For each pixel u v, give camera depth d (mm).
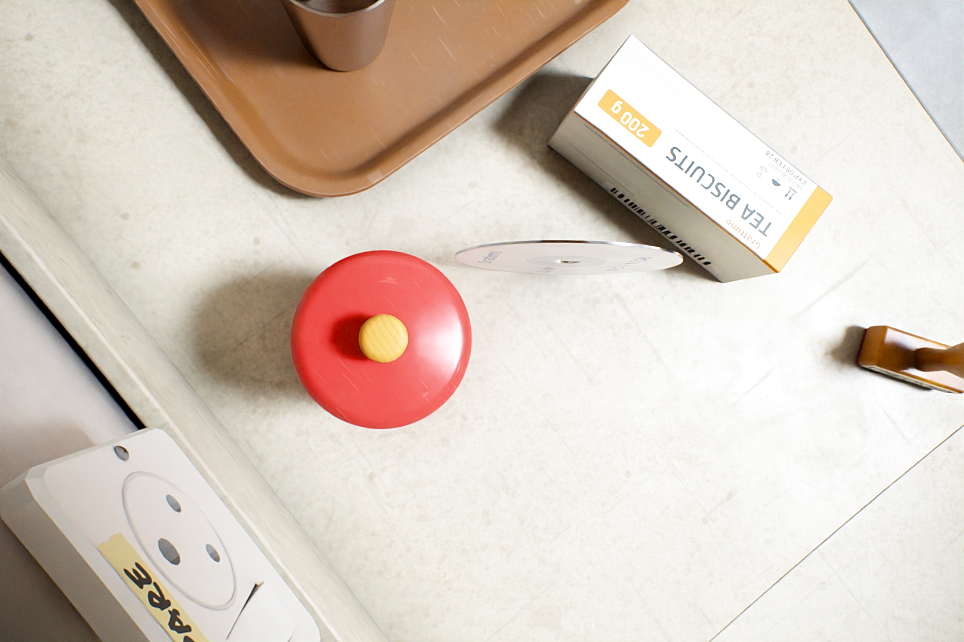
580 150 396
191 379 384
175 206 387
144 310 382
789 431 431
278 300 392
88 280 351
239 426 386
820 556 430
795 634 425
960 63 1478
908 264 446
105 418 300
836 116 444
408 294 302
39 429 247
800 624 426
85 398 296
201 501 217
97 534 153
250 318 390
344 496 392
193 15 389
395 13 405
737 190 369
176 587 167
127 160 385
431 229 406
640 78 364
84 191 381
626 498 415
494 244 310
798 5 444
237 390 387
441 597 397
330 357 297
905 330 444
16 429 235
